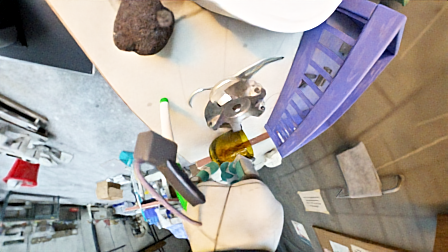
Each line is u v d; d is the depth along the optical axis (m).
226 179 0.178
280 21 0.059
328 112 0.141
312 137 0.343
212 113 0.149
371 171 0.203
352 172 0.285
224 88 0.125
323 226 0.574
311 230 0.749
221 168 0.180
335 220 0.452
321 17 0.057
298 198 0.901
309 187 0.709
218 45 0.112
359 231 0.261
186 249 7.927
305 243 0.890
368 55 0.054
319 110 0.157
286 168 0.983
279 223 0.065
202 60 0.121
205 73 0.139
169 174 0.065
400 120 0.122
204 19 0.079
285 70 0.189
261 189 0.081
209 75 0.144
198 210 0.066
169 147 0.067
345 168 0.315
